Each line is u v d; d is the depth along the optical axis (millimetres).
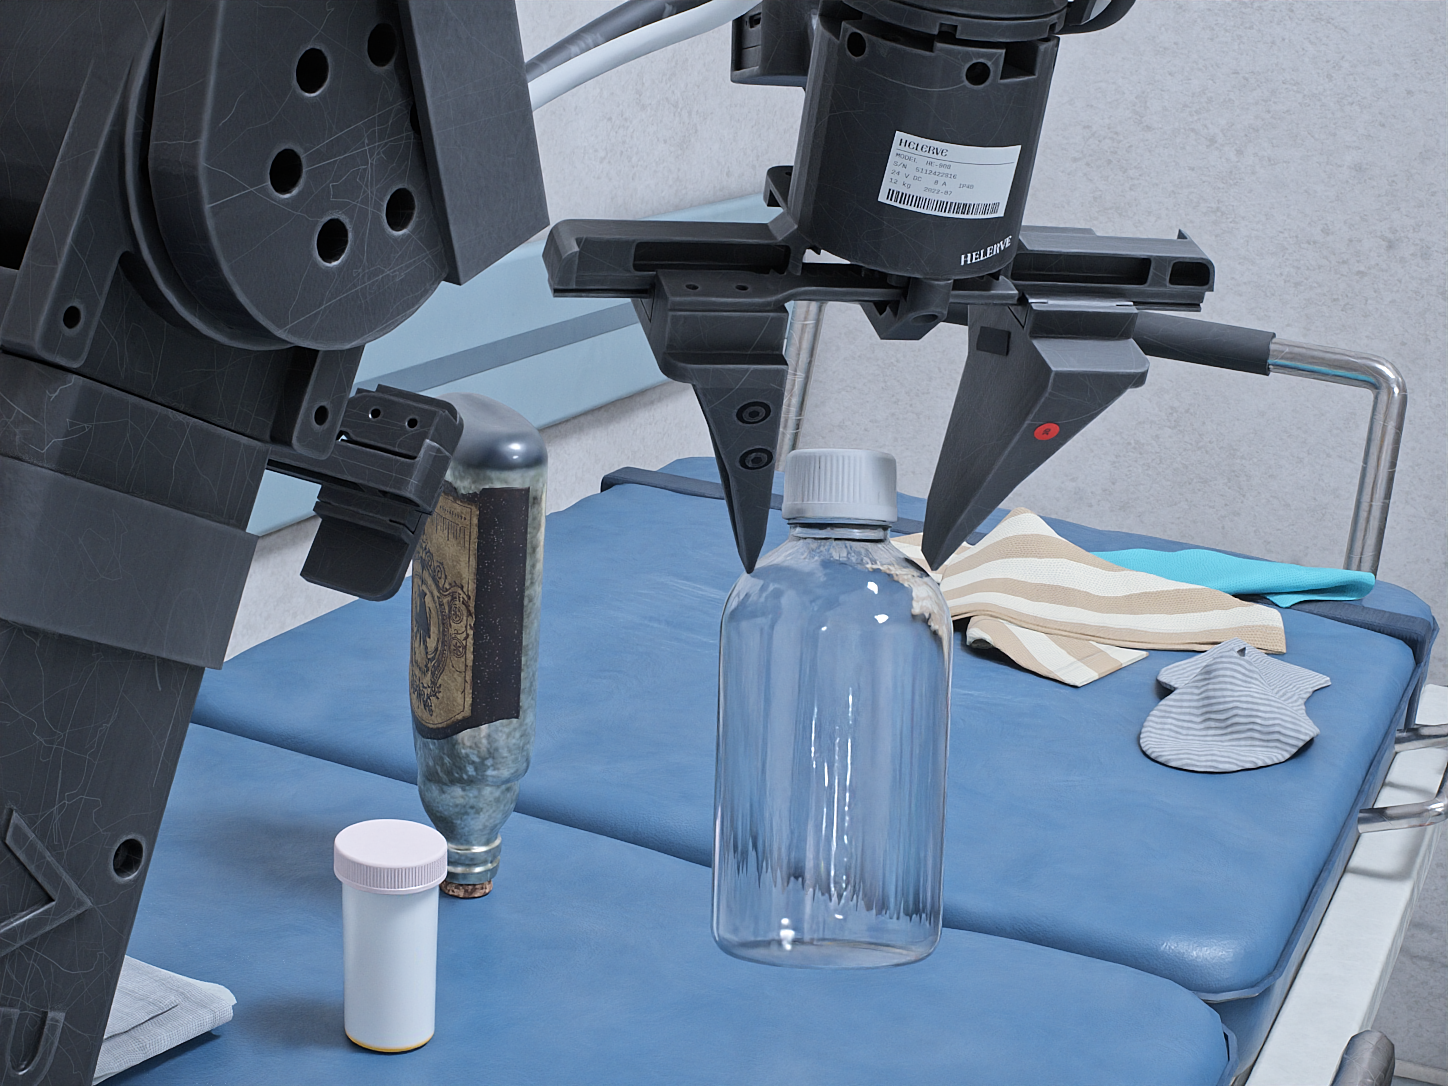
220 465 298
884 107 488
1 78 279
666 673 1152
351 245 287
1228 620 1270
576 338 1737
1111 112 2039
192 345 292
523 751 833
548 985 813
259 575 1435
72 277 265
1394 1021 2128
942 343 2168
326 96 276
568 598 1260
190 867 882
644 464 1950
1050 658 1206
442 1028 774
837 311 2207
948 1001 822
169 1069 727
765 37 561
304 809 949
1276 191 1990
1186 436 2085
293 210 276
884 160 494
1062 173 2074
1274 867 963
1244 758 1071
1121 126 2038
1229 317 2038
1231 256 2023
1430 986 2104
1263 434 2051
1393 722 1205
